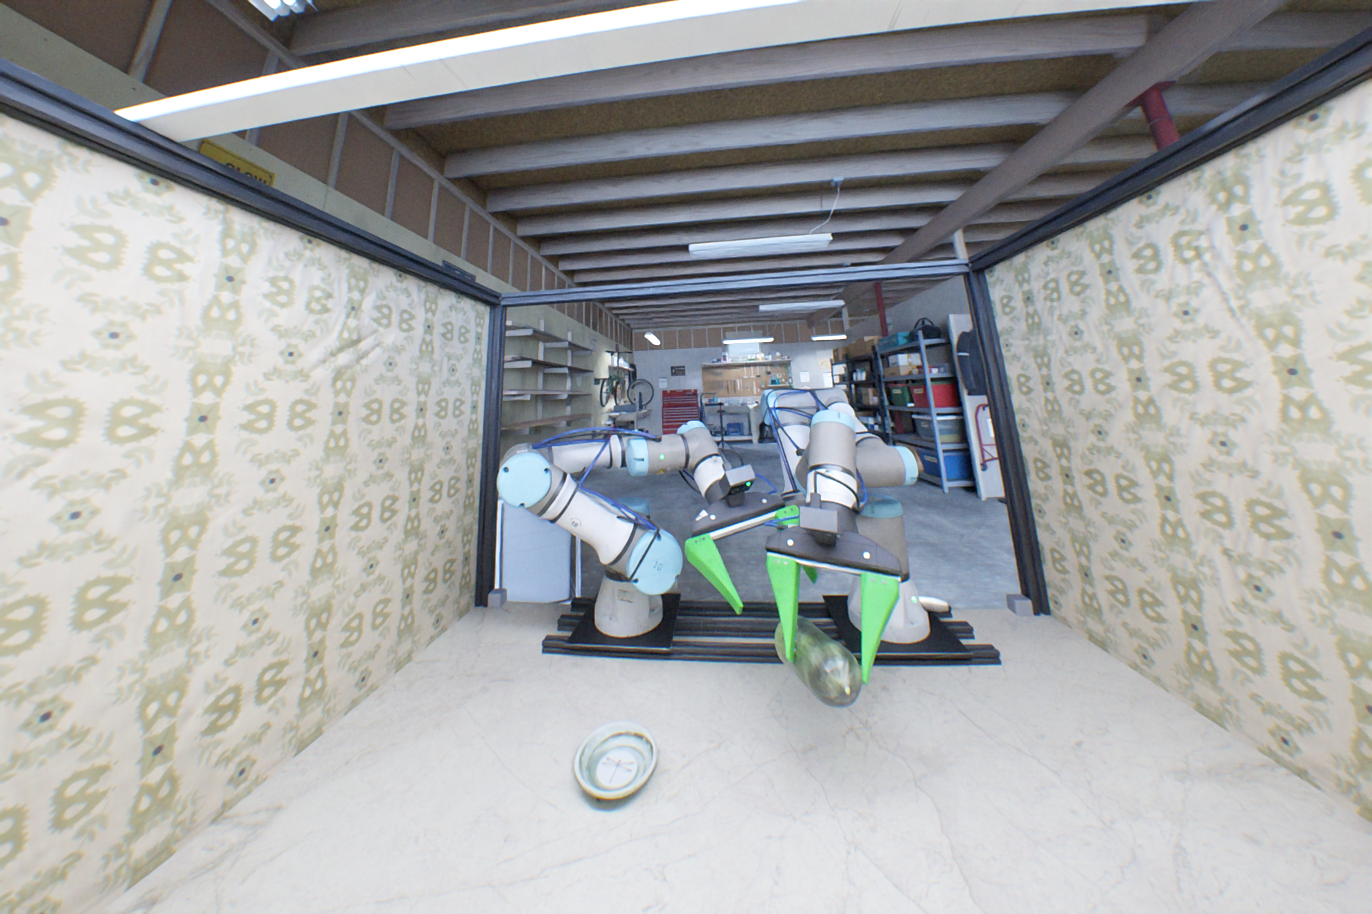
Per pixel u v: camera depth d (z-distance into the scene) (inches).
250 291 17.38
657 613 26.62
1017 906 10.81
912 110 109.36
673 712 19.95
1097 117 92.72
